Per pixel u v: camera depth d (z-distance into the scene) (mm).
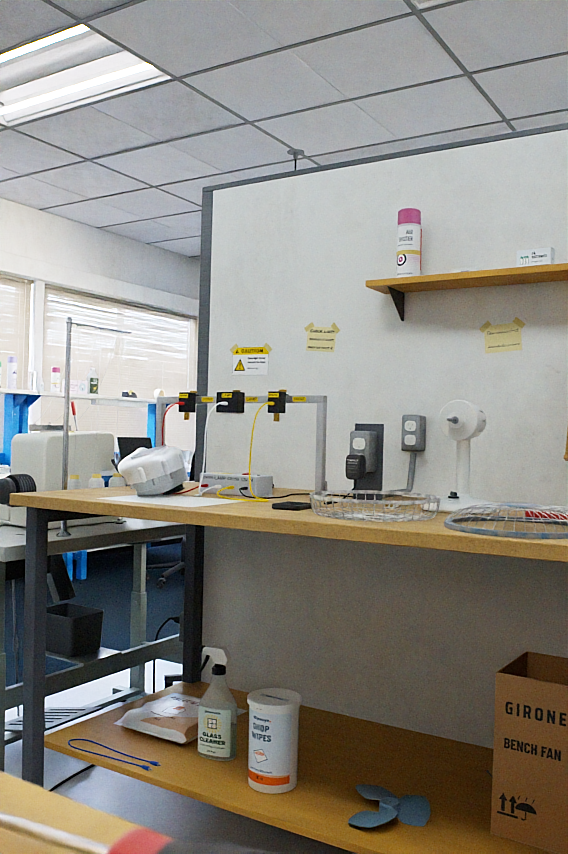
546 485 2027
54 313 6196
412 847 1538
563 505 2003
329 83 3713
